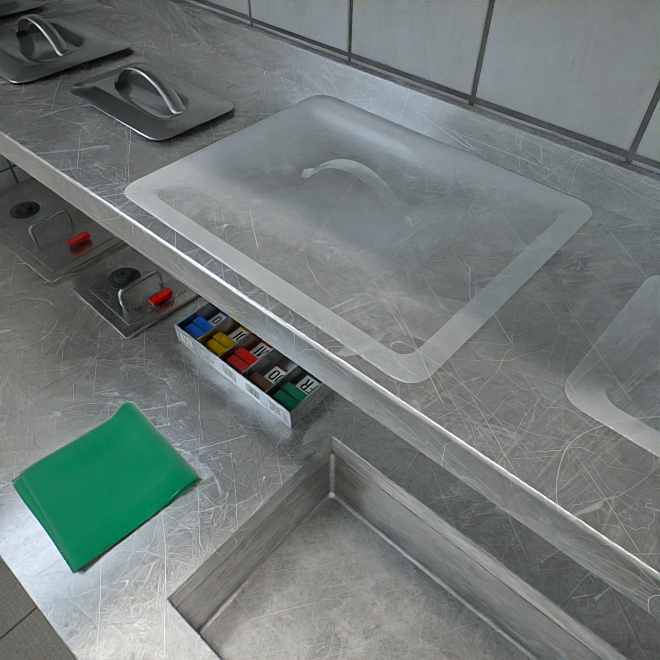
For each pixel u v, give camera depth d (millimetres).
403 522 839
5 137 575
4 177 1296
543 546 730
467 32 508
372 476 823
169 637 656
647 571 288
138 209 491
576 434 341
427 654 797
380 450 824
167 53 717
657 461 329
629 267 444
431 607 839
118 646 649
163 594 688
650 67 429
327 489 943
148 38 749
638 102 448
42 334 972
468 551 753
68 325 987
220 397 885
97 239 1131
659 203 463
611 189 483
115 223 504
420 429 355
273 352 905
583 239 467
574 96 478
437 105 551
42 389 894
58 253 1101
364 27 577
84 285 1042
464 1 495
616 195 483
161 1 742
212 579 761
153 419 857
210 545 728
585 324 402
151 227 474
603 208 497
